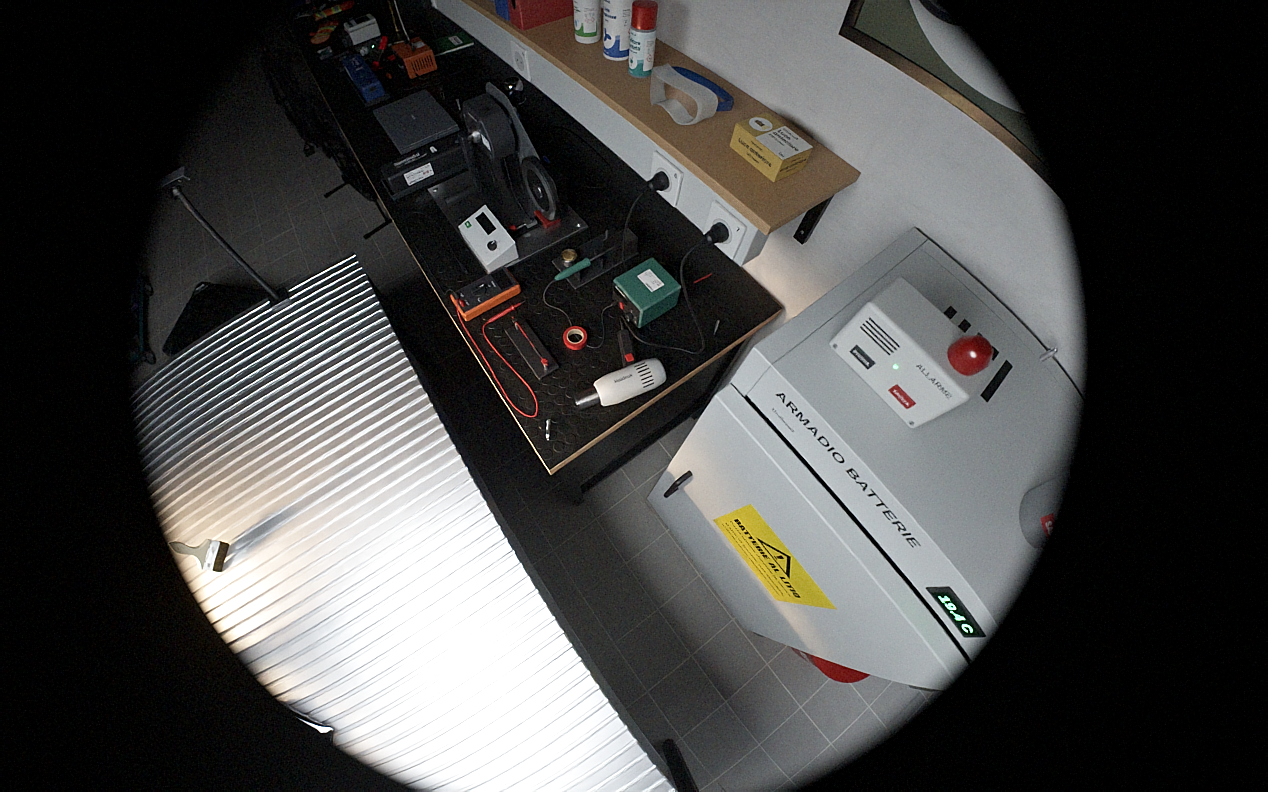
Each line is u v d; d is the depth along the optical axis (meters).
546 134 1.453
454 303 1.073
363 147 1.430
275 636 0.781
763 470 0.654
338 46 1.852
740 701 1.379
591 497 1.733
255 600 0.814
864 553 0.549
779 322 1.186
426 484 0.947
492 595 0.841
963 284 0.637
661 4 0.904
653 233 1.232
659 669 1.436
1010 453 0.500
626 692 1.399
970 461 0.497
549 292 1.127
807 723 1.330
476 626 0.811
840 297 0.617
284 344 1.116
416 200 1.292
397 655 0.777
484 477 1.766
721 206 0.734
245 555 0.849
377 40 1.766
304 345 1.125
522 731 0.720
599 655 1.458
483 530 0.903
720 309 1.107
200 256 2.358
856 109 0.686
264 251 2.364
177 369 1.080
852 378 0.553
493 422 1.881
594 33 0.935
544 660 0.785
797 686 1.397
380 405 1.036
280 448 0.975
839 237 0.869
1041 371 0.560
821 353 0.571
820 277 0.973
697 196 0.781
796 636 0.959
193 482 0.920
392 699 0.735
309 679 0.737
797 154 0.688
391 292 2.216
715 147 0.764
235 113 3.174
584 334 1.040
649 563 1.615
